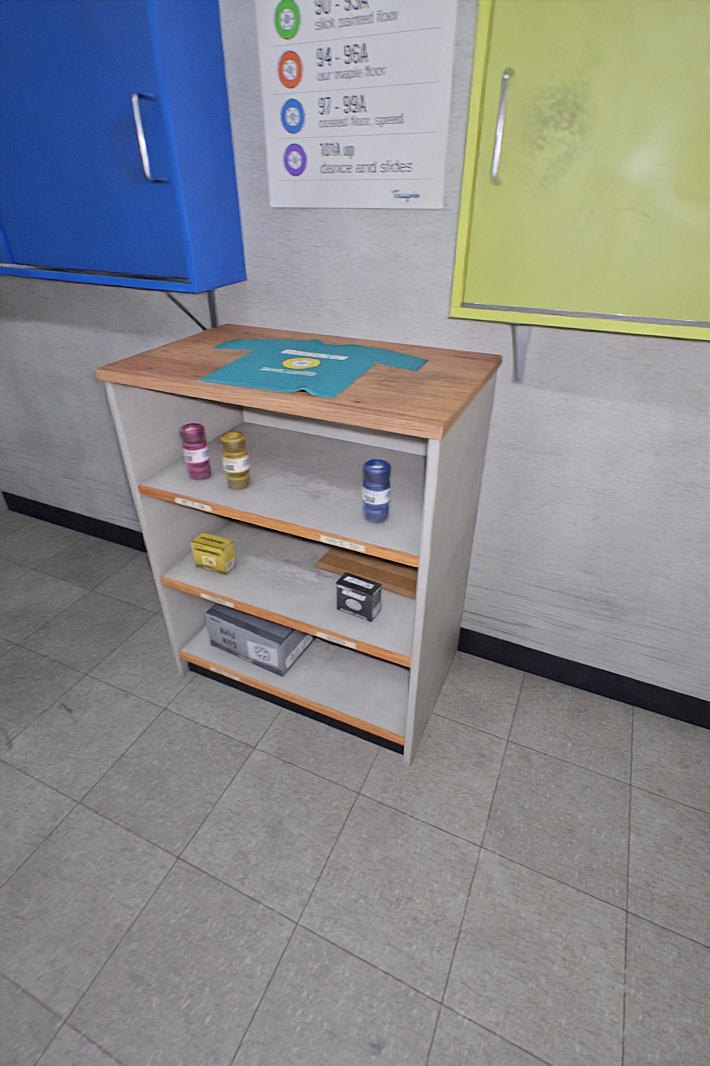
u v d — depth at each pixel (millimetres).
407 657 1207
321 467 1375
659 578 1342
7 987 1022
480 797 1331
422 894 1151
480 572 1558
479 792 1341
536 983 1026
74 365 1835
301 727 1499
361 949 1070
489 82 854
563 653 1578
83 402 1908
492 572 1541
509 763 1408
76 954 1064
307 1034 965
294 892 1154
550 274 949
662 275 884
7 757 1423
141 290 1565
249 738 1470
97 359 1775
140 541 2170
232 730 1491
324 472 1352
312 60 1101
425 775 1379
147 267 1313
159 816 1291
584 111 824
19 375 1981
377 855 1217
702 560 1276
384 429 921
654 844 1238
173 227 1230
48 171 1295
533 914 1121
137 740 1465
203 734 1480
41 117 1232
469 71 1008
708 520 1225
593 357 1158
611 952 1067
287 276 1356
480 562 1541
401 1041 957
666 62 763
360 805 1313
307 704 1450
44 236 1397
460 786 1354
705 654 1392
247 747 1447
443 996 1009
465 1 962
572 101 824
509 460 1352
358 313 1327
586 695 1593
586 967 1047
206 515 1571
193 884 1168
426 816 1291
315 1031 968
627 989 1019
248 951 1067
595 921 1111
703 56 745
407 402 969
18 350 1915
